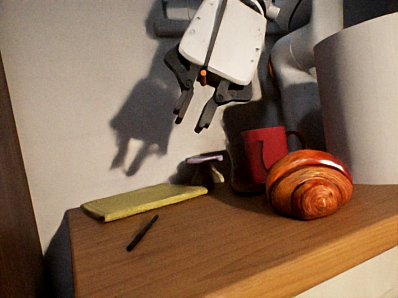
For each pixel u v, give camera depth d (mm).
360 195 359
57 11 604
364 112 394
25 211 472
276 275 209
